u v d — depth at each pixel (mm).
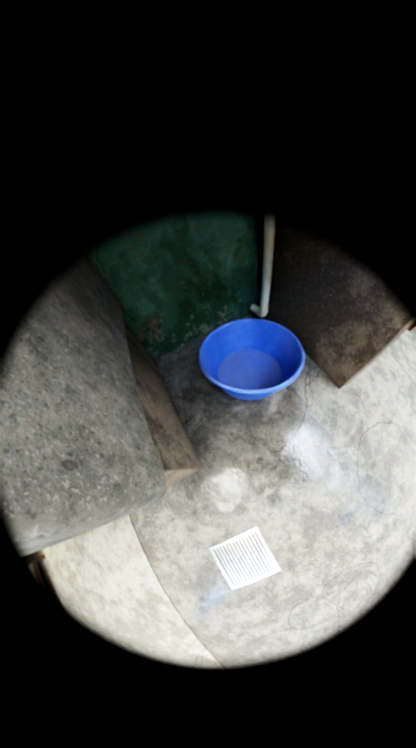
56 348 68
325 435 443
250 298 566
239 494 450
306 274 282
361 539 322
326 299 294
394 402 405
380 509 331
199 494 473
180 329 588
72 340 88
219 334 499
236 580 369
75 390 80
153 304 425
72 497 51
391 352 456
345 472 398
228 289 487
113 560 453
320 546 353
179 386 604
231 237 274
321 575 321
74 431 69
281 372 527
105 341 154
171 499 485
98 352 129
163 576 410
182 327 583
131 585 412
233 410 529
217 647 281
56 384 64
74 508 51
